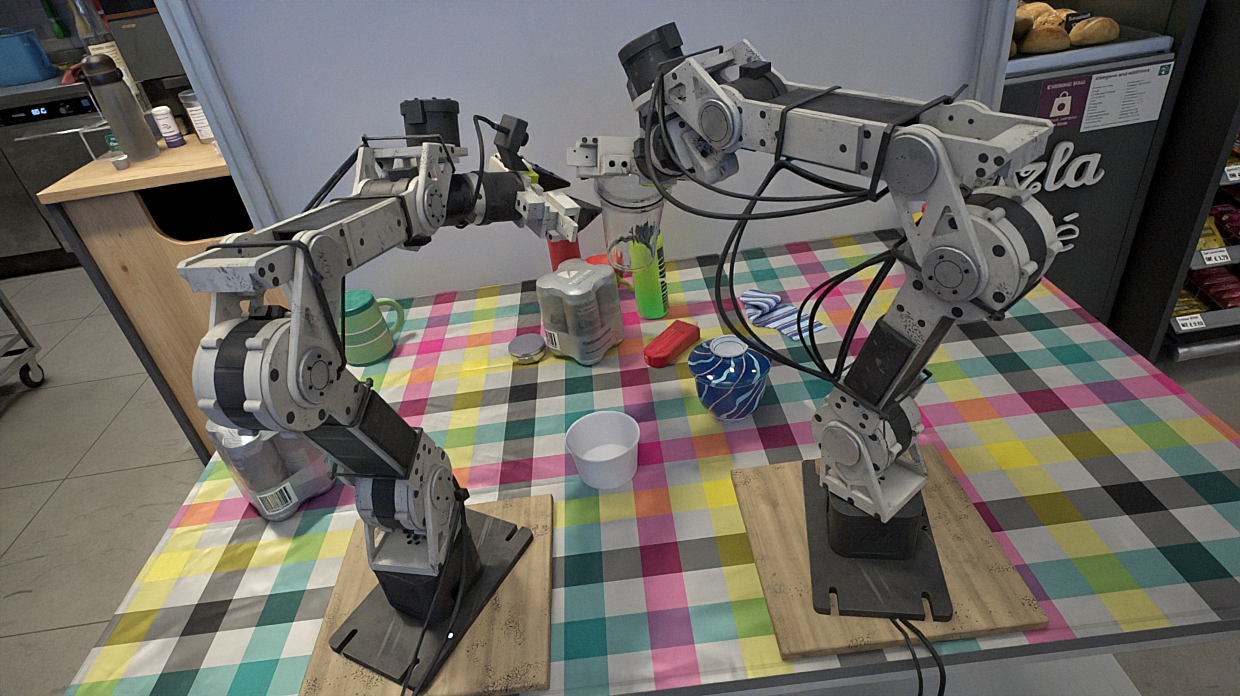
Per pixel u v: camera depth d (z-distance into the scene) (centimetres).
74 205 157.9
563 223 78.6
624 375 109.3
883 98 55.4
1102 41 163.8
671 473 90.0
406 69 118.0
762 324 115.4
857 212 136.2
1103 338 101.1
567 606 75.4
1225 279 193.5
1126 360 96.4
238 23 113.0
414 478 65.2
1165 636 65.7
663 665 68.3
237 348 48.7
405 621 73.7
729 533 80.7
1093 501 77.6
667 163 71.9
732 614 71.9
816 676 66.5
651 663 68.6
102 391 266.2
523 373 113.4
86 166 169.3
